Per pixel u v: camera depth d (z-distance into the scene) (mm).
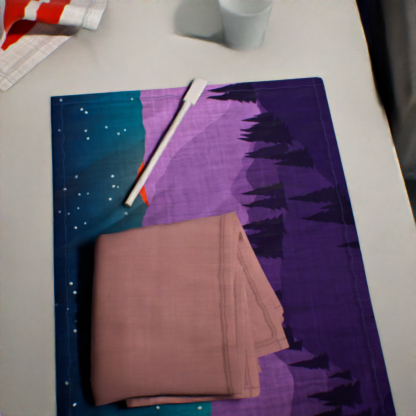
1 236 593
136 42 685
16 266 581
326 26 696
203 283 556
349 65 675
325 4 709
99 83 663
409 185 860
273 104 653
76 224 597
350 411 532
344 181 618
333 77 669
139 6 705
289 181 618
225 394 529
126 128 640
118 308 543
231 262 560
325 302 569
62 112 647
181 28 693
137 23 695
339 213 605
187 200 608
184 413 530
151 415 529
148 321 541
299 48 684
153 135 637
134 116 646
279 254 587
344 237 595
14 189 612
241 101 654
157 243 563
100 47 681
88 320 560
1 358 547
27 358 547
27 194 610
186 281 556
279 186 616
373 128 644
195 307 547
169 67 672
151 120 644
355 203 610
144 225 598
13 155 627
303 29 694
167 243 564
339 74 671
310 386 540
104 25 693
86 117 645
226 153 630
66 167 621
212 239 563
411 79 631
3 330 557
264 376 542
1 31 654
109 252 562
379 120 648
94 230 595
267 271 581
